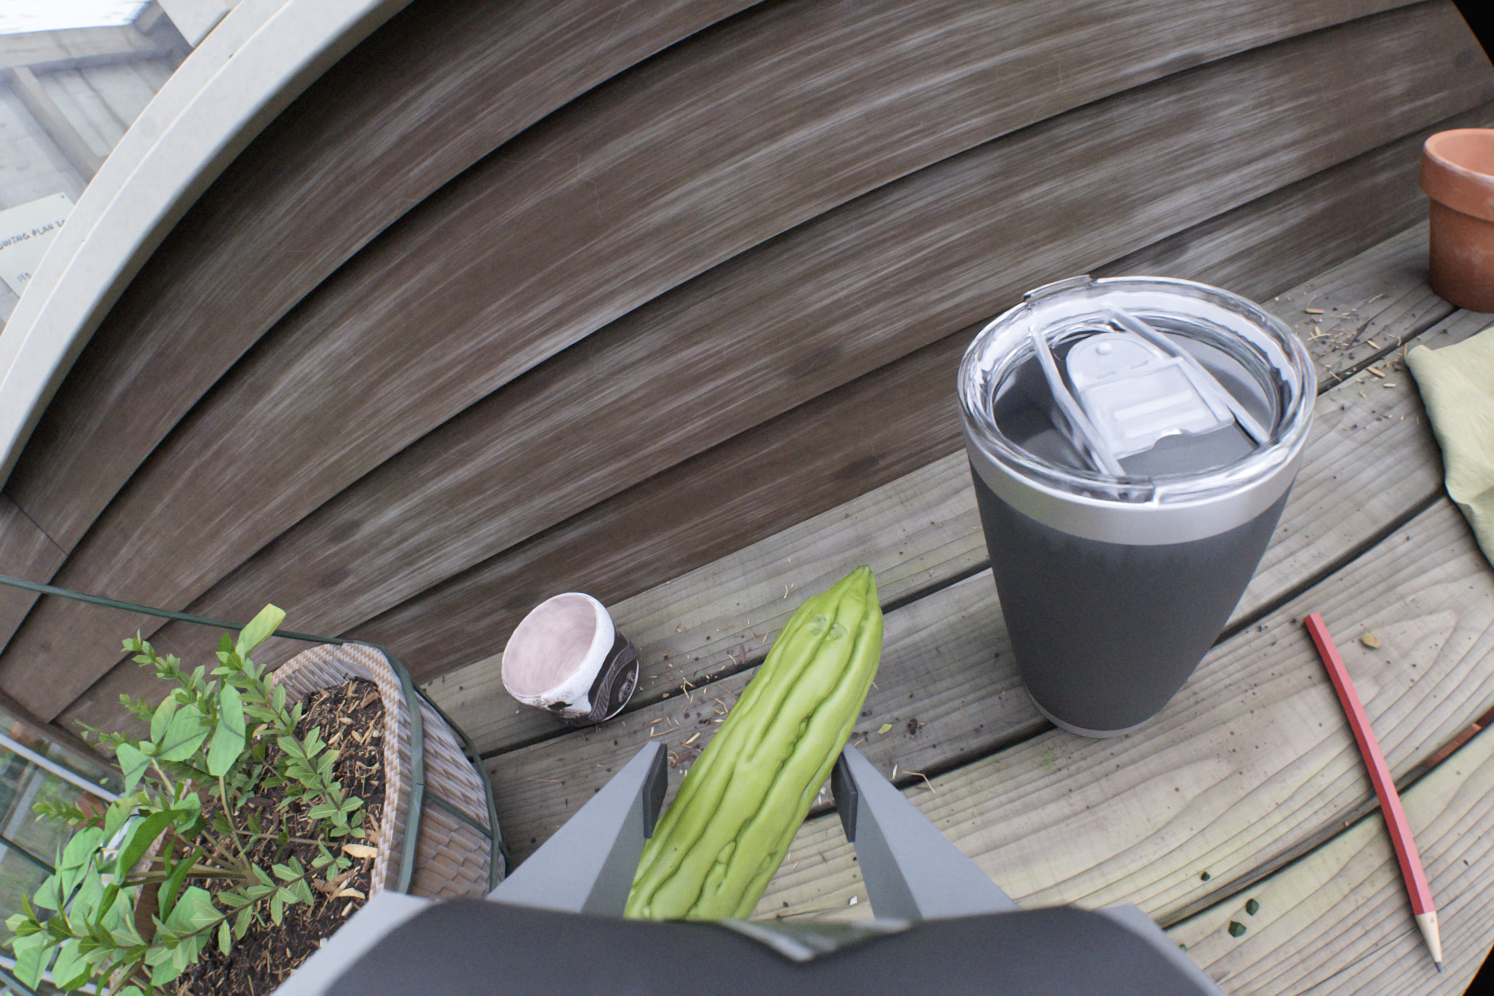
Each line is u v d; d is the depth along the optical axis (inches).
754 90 9.97
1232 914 5.18
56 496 13.04
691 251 11.86
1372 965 3.64
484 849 8.74
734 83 9.87
